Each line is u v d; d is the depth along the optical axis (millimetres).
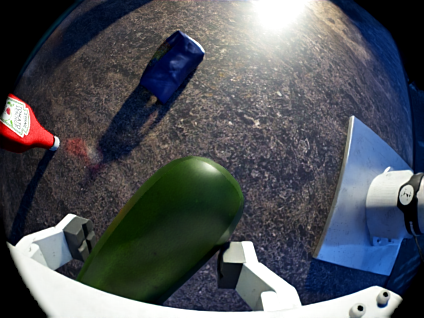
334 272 332
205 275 311
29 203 286
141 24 361
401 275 1151
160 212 71
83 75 332
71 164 310
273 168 344
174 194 73
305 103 368
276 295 59
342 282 331
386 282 345
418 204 201
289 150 352
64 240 71
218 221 75
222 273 79
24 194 286
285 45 386
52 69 326
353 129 358
